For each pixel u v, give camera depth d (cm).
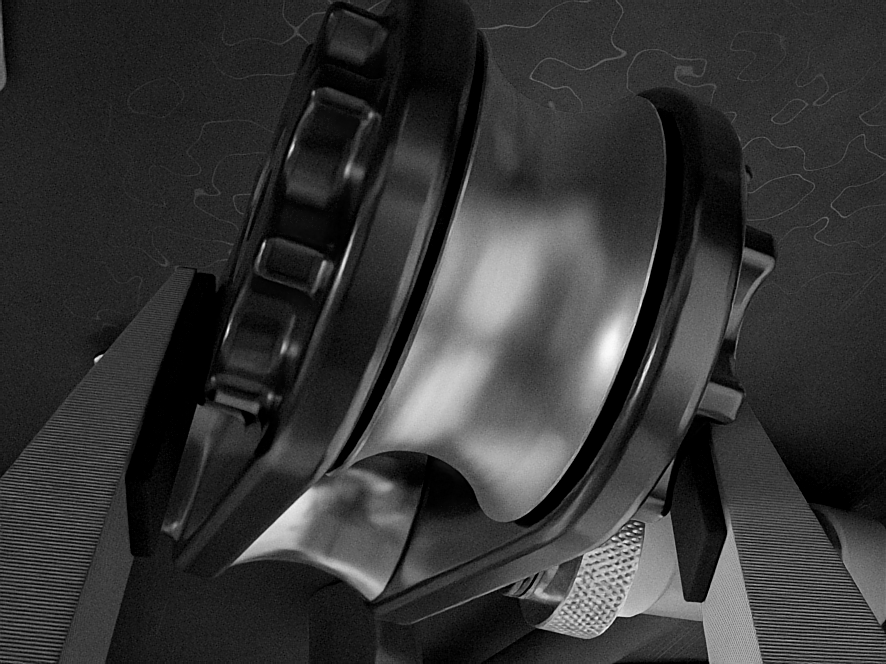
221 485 12.1
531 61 20.9
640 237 10.6
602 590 16.6
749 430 12.4
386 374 10.1
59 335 24.7
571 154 11.0
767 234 11.4
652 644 45.6
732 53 21.6
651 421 10.4
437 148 9.5
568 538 11.3
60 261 22.8
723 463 11.9
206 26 19.0
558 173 10.8
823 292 28.3
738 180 10.9
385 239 9.3
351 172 9.9
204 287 12.3
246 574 35.4
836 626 10.4
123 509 10.0
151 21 18.6
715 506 11.5
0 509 9.2
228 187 22.1
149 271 23.6
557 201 10.6
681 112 11.4
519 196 10.4
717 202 10.7
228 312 10.1
